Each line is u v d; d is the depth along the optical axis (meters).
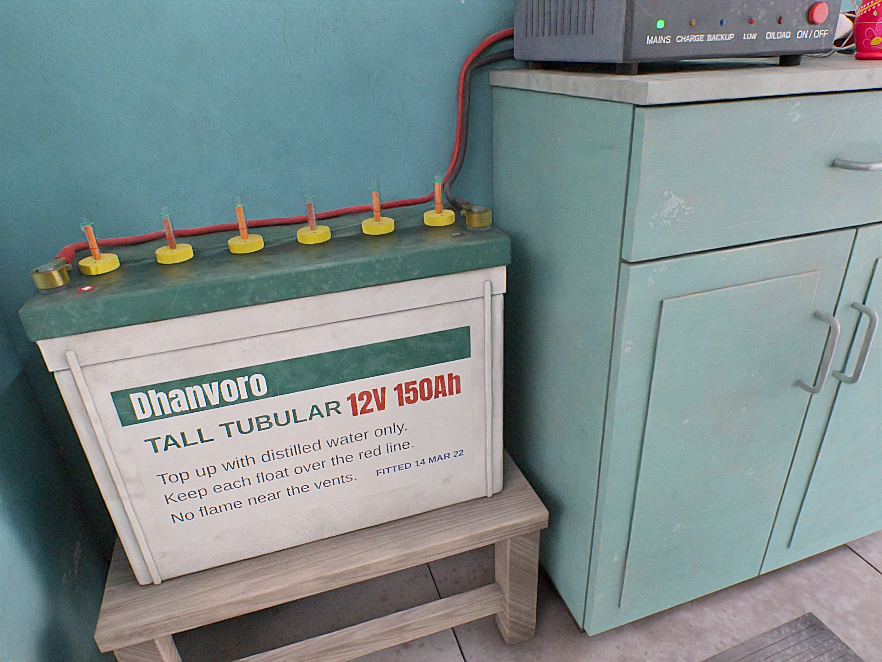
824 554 1.041
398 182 0.850
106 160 0.723
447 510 0.816
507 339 0.951
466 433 0.771
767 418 0.762
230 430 0.662
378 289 0.646
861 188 0.647
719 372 0.696
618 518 0.757
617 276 0.615
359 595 1.014
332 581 0.733
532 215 0.781
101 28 0.665
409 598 1.004
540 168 0.735
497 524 0.788
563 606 0.976
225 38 0.708
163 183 0.754
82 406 0.598
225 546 0.728
